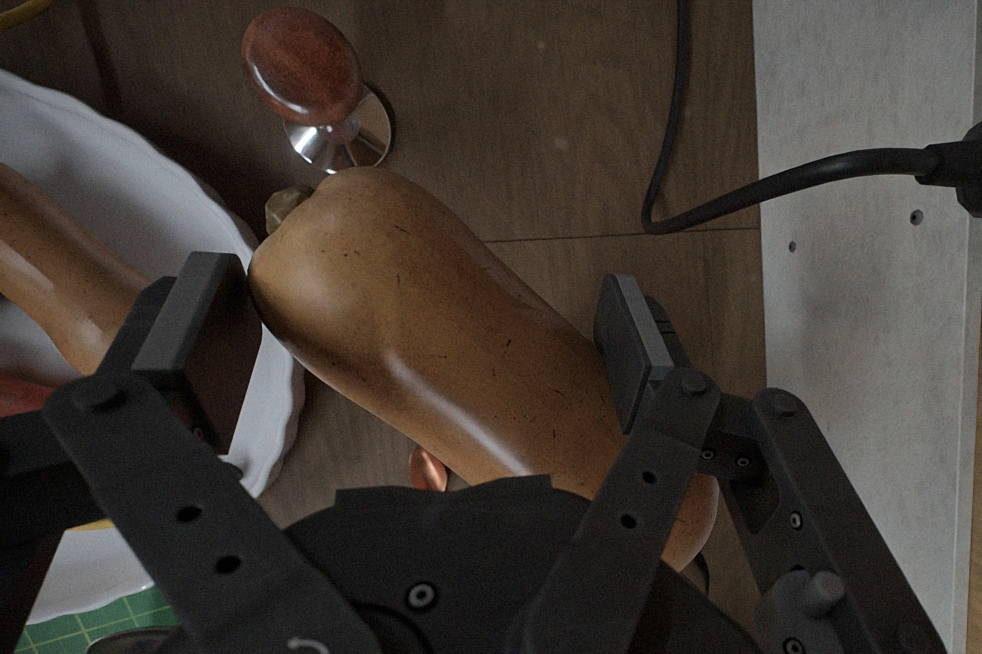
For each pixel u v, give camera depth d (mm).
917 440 300
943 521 291
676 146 383
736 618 471
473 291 112
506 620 67
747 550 109
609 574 66
